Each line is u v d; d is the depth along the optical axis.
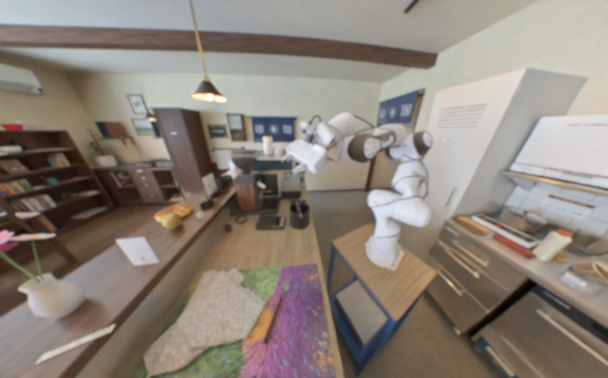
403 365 0.786
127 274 0.385
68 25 1.030
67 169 1.889
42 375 0.212
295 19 1.046
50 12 0.906
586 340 0.472
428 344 0.869
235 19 1.042
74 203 1.949
